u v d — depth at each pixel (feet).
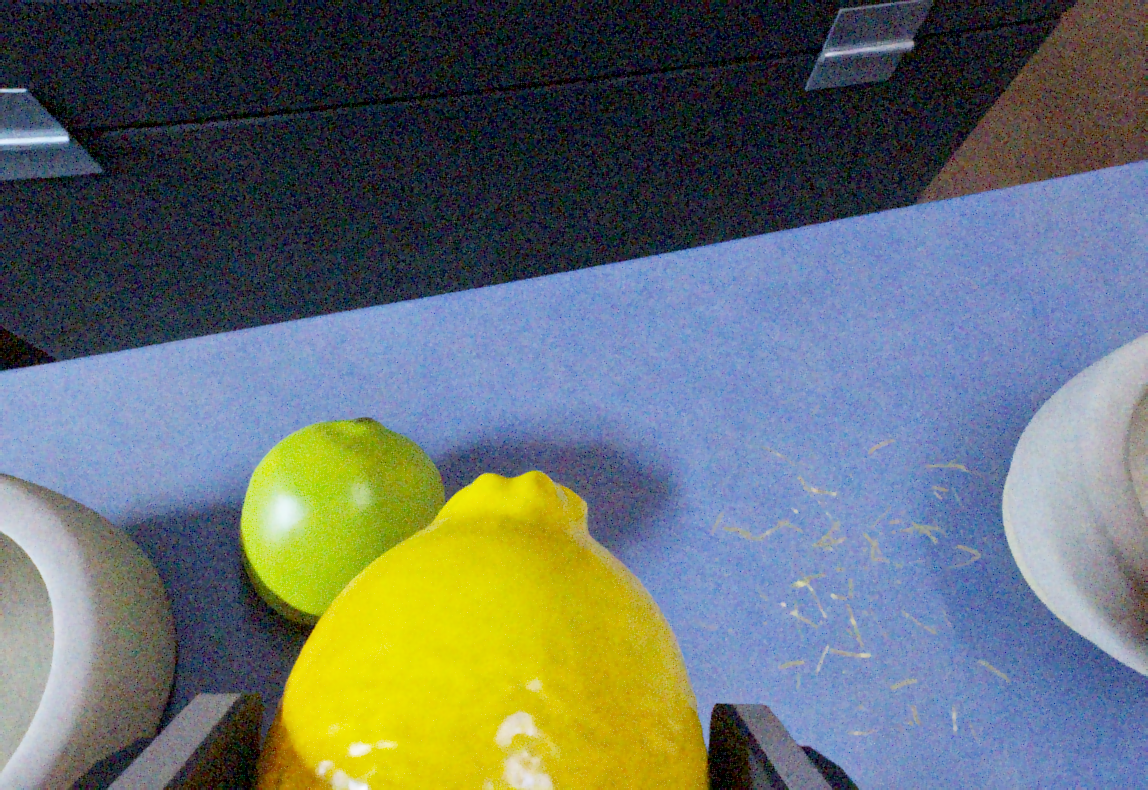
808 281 1.112
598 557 0.328
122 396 1.001
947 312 1.101
